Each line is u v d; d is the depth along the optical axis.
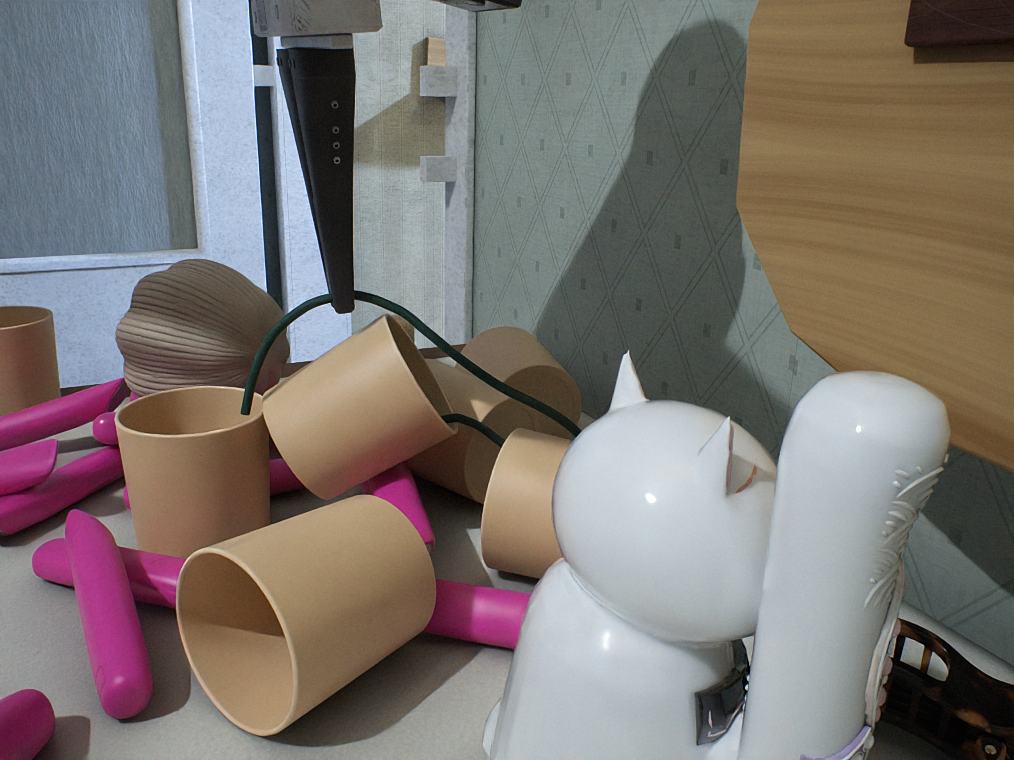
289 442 0.455
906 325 0.332
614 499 0.233
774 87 0.380
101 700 0.350
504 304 0.934
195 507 0.449
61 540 0.455
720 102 0.591
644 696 0.235
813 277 0.372
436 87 0.938
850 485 0.180
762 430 0.592
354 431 0.453
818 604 0.191
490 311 0.969
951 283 0.313
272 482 0.545
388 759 0.339
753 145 0.395
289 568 0.335
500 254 0.928
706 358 0.637
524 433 0.463
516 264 0.897
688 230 0.638
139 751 0.340
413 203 2.061
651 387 0.705
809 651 0.195
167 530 0.452
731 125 0.584
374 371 0.451
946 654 0.355
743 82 0.569
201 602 0.373
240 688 0.370
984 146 0.296
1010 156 0.288
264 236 1.924
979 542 0.453
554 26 0.773
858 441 0.179
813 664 0.195
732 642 0.258
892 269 0.335
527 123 0.839
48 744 0.342
